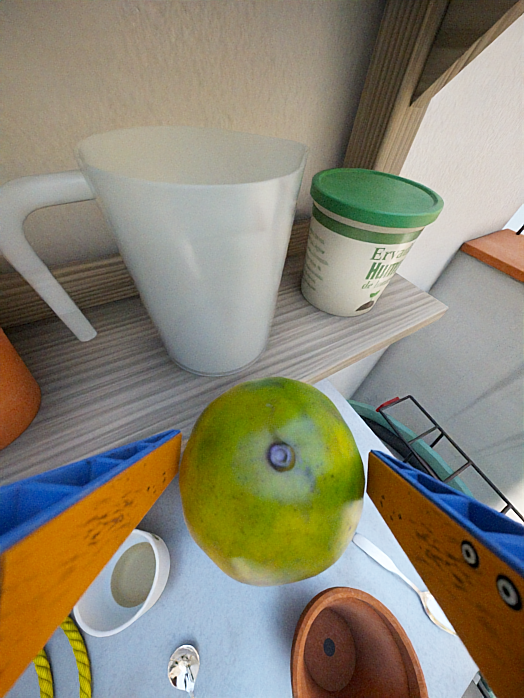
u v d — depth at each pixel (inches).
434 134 12.64
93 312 8.55
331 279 8.28
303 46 7.51
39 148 6.25
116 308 8.77
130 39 5.80
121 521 2.52
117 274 8.35
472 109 12.77
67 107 6.02
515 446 26.89
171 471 3.78
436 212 6.48
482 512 2.38
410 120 8.63
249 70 7.26
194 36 6.27
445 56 7.04
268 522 2.87
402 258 7.76
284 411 3.50
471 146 14.78
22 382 5.54
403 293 10.74
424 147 12.91
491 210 22.41
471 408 29.57
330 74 8.40
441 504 2.35
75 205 7.38
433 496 2.51
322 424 3.49
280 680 10.77
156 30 5.90
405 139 9.09
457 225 21.03
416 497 2.66
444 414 32.96
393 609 12.47
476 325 26.05
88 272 7.84
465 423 30.88
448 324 28.46
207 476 3.27
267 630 11.68
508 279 22.53
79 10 5.21
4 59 5.16
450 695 10.86
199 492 3.25
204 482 3.26
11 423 5.40
